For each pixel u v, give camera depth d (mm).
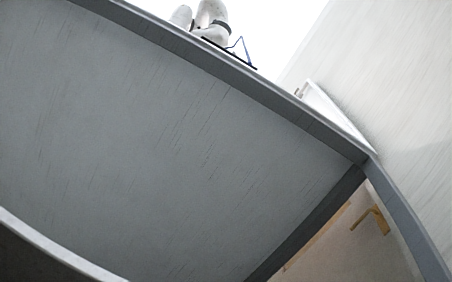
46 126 857
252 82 747
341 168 899
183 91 807
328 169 901
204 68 734
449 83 709
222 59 730
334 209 912
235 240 1030
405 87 928
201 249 1053
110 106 827
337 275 1162
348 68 1410
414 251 517
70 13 706
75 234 1050
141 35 698
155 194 953
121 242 1053
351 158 833
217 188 937
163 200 962
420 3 976
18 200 996
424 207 646
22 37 727
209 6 1161
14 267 176
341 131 846
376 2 1390
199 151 883
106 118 843
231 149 878
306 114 780
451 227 529
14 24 706
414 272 571
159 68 780
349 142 811
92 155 897
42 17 705
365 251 1090
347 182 871
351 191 882
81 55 762
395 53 1062
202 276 1119
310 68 1907
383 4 1304
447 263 491
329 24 1948
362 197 1279
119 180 934
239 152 882
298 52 2317
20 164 922
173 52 717
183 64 775
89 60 768
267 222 992
